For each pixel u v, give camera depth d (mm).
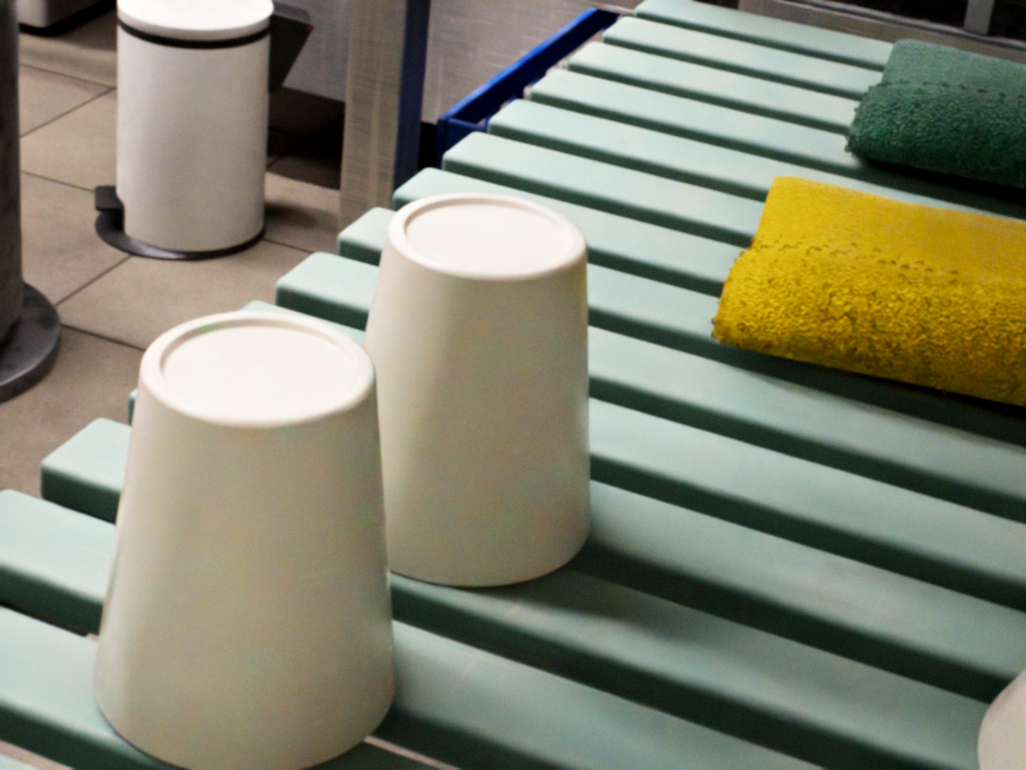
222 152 2170
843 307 636
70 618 514
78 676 478
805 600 534
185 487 429
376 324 520
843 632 528
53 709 466
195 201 2185
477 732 473
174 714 447
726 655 508
